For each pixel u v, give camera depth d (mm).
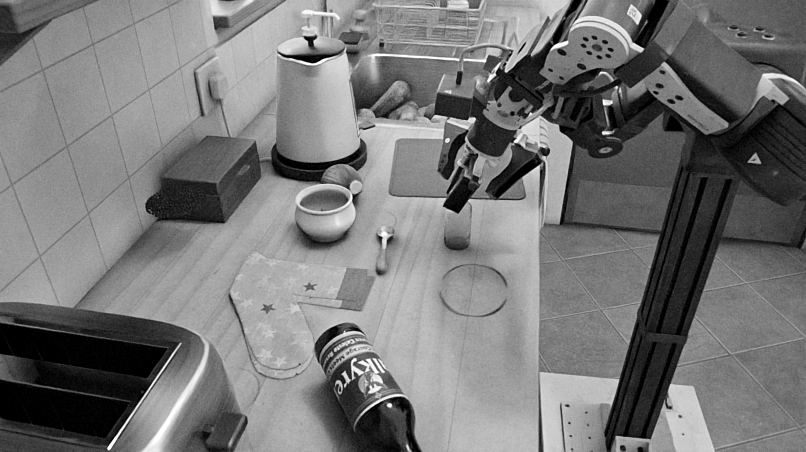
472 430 653
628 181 2472
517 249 931
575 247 2493
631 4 554
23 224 712
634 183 2472
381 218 1002
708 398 1835
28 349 524
